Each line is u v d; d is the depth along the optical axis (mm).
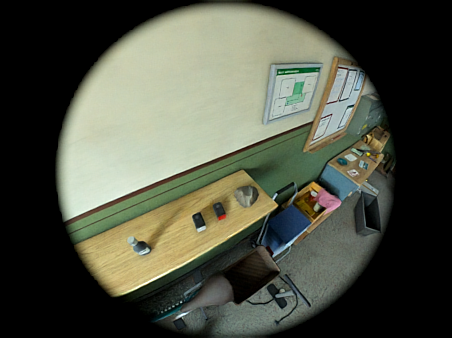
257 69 489
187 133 505
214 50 384
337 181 1591
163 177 564
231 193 690
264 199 664
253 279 881
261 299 1337
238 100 530
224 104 511
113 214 535
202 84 429
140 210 599
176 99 418
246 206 634
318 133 1024
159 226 580
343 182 1529
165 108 417
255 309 1275
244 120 604
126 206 548
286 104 651
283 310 1248
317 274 1462
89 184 419
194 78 407
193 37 337
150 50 310
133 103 363
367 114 1096
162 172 548
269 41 442
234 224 583
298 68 554
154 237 547
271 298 1338
